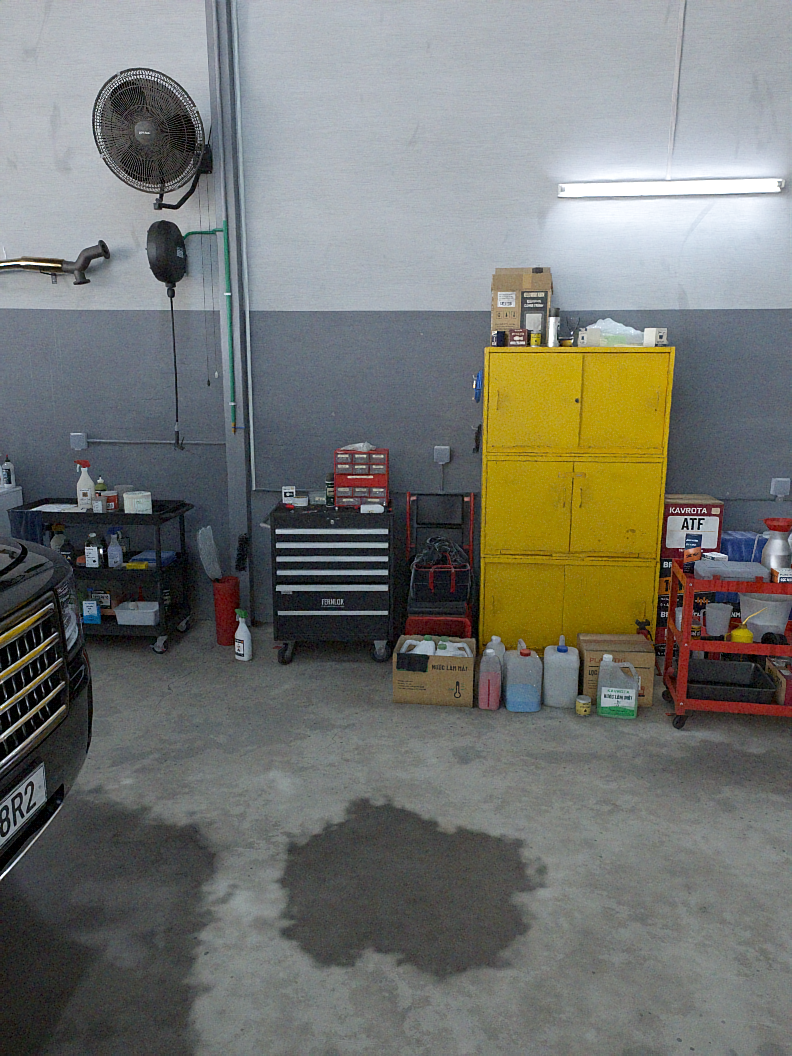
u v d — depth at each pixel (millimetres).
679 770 3477
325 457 5128
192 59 4716
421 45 4597
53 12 4732
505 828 3037
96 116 4434
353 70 4653
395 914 2569
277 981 2298
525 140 4650
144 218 4922
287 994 2252
